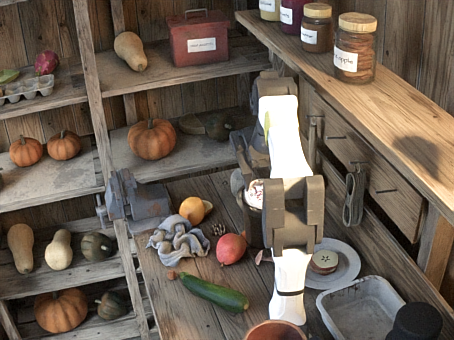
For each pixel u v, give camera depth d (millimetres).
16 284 1824
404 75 1121
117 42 1646
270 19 1330
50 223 2196
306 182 802
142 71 1577
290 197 850
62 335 2047
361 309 1198
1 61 1776
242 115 2020
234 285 1294
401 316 854
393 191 1111
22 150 1739
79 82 1574
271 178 805
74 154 1790
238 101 2084
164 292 1283
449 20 917
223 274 1328
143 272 1344
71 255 1871
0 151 1955
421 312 856
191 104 2112
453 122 867
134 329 2076
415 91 971
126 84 1535
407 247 1257
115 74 1604
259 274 1329
